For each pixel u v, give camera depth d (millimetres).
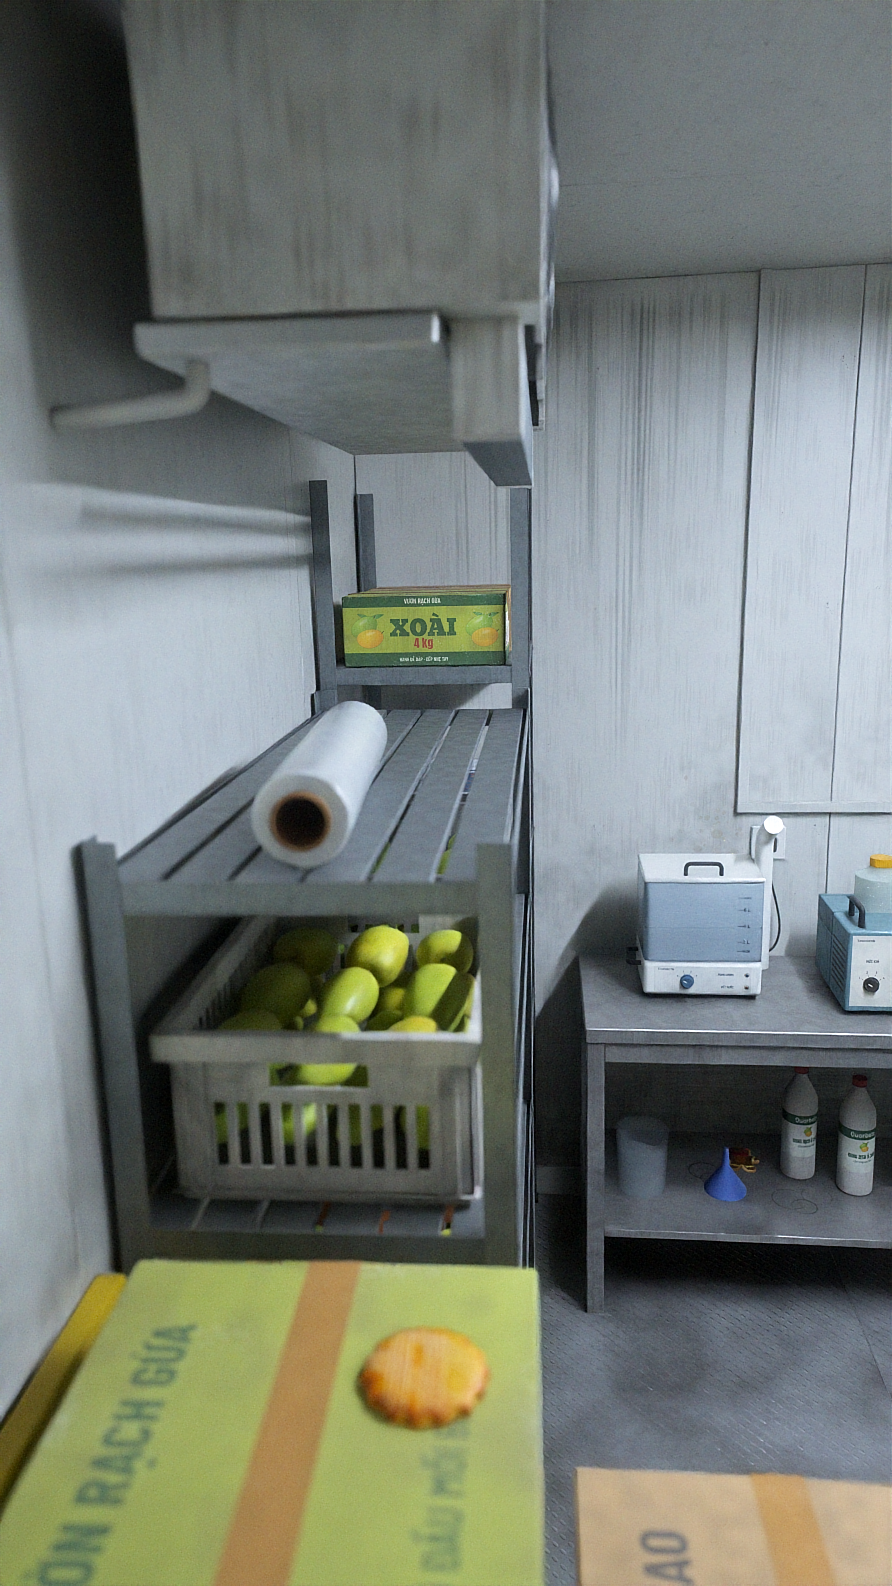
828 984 2576
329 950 1521
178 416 1383
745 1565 930
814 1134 2688
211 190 933
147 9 907
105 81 1172
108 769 1153
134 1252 1158
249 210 934
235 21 903
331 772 1107
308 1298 958
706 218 2062
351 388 1187
